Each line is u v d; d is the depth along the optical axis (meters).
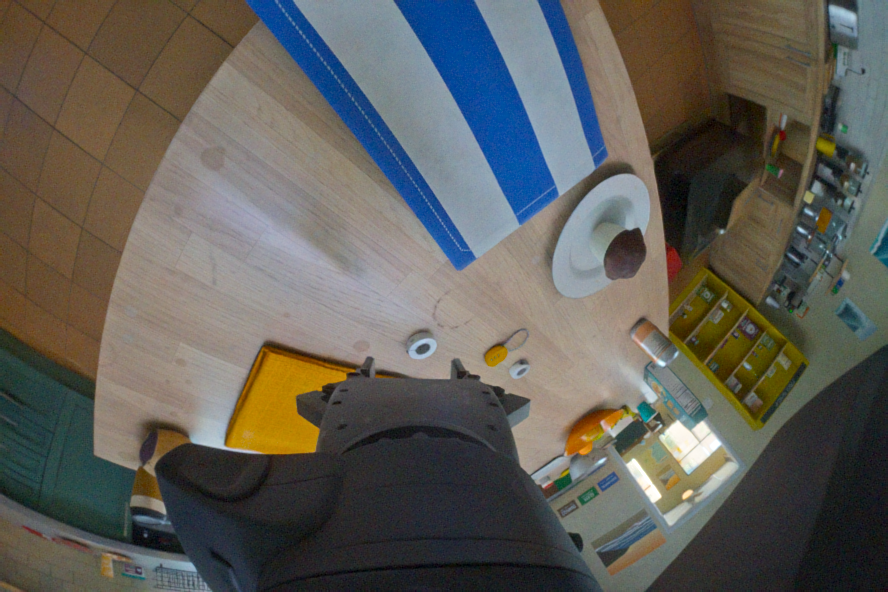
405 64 0.192
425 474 0.064
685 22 1.066
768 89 0.934
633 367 0.870
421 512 0.051
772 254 1.829
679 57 1.218
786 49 0.616
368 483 0.062
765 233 1.787
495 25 0.191
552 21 0.199
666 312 0.720
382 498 0.056
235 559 0.050
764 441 1.973
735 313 2.808
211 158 0.183
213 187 0.195
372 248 0.286
